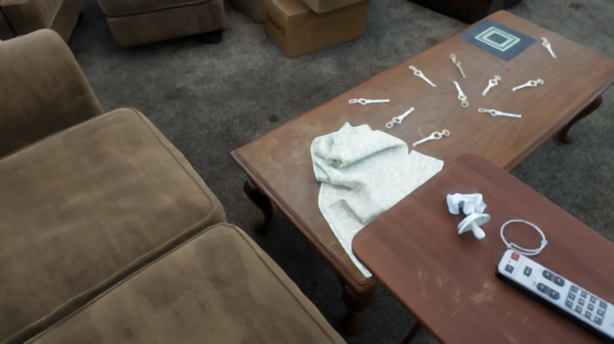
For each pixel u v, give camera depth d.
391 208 0.713
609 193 1.551
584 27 2.372
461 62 1.452
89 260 0.865
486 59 1.466
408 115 1.262
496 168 0.776
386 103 1.300
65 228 0.918
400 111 1.274
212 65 2.100
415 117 1.256
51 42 1.116
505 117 1.257
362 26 2.239
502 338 0.565
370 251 0.657
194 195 0.995
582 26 2.379
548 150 1.703
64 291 0.829
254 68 2.084
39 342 0.768
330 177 1.052
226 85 1.991
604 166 1.643
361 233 0.679
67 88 1.130
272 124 1.803
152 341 0.752
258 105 1.889
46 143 1.100
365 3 2.142
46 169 1.033
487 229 0.685
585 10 2.517
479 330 0.573
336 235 0.970
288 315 0.798
